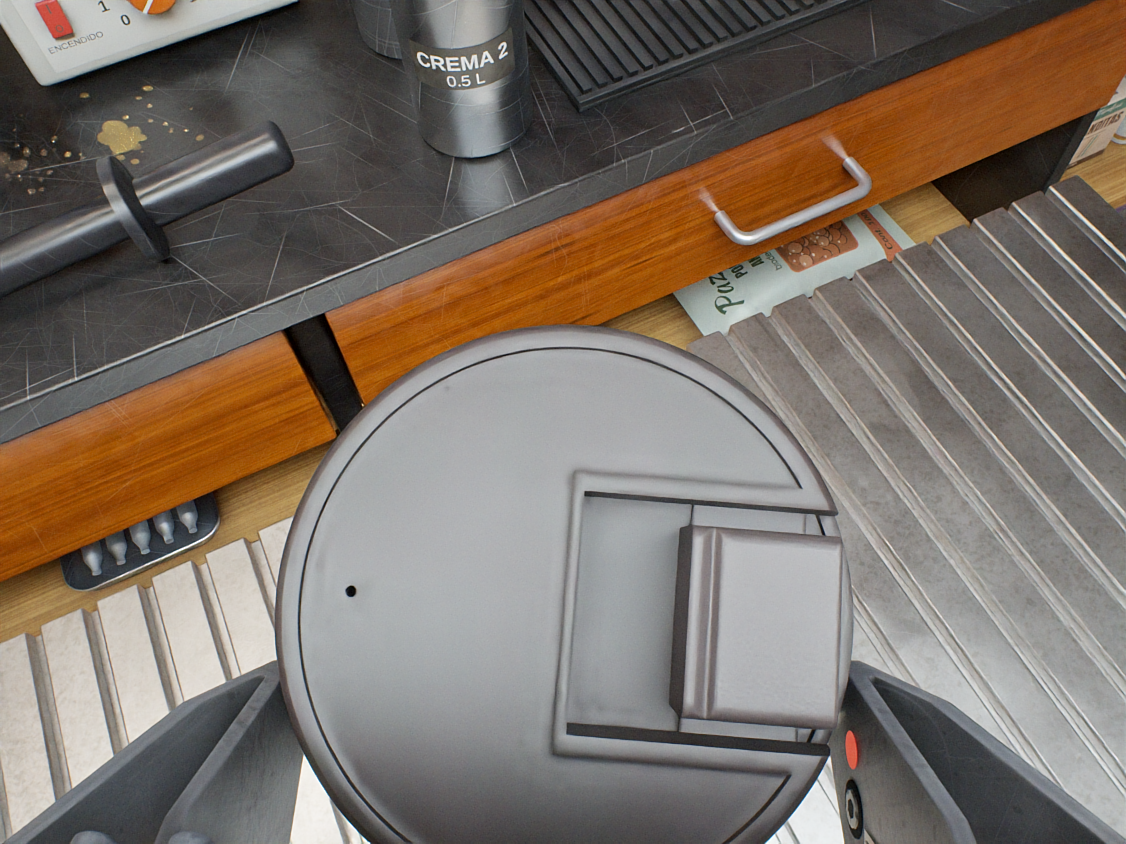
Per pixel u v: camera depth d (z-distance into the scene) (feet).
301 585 0.398
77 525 2.249
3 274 1.837
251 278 1.938
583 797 0.387
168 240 2.003
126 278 1.956
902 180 2.707
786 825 1.796
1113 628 1.939
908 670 1.920
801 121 2.279
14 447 1.952
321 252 1.964
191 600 2.077
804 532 0.431
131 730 1.940
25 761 1.920
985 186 3.558
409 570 0.401
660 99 2.141
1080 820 0.353
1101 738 1.833
